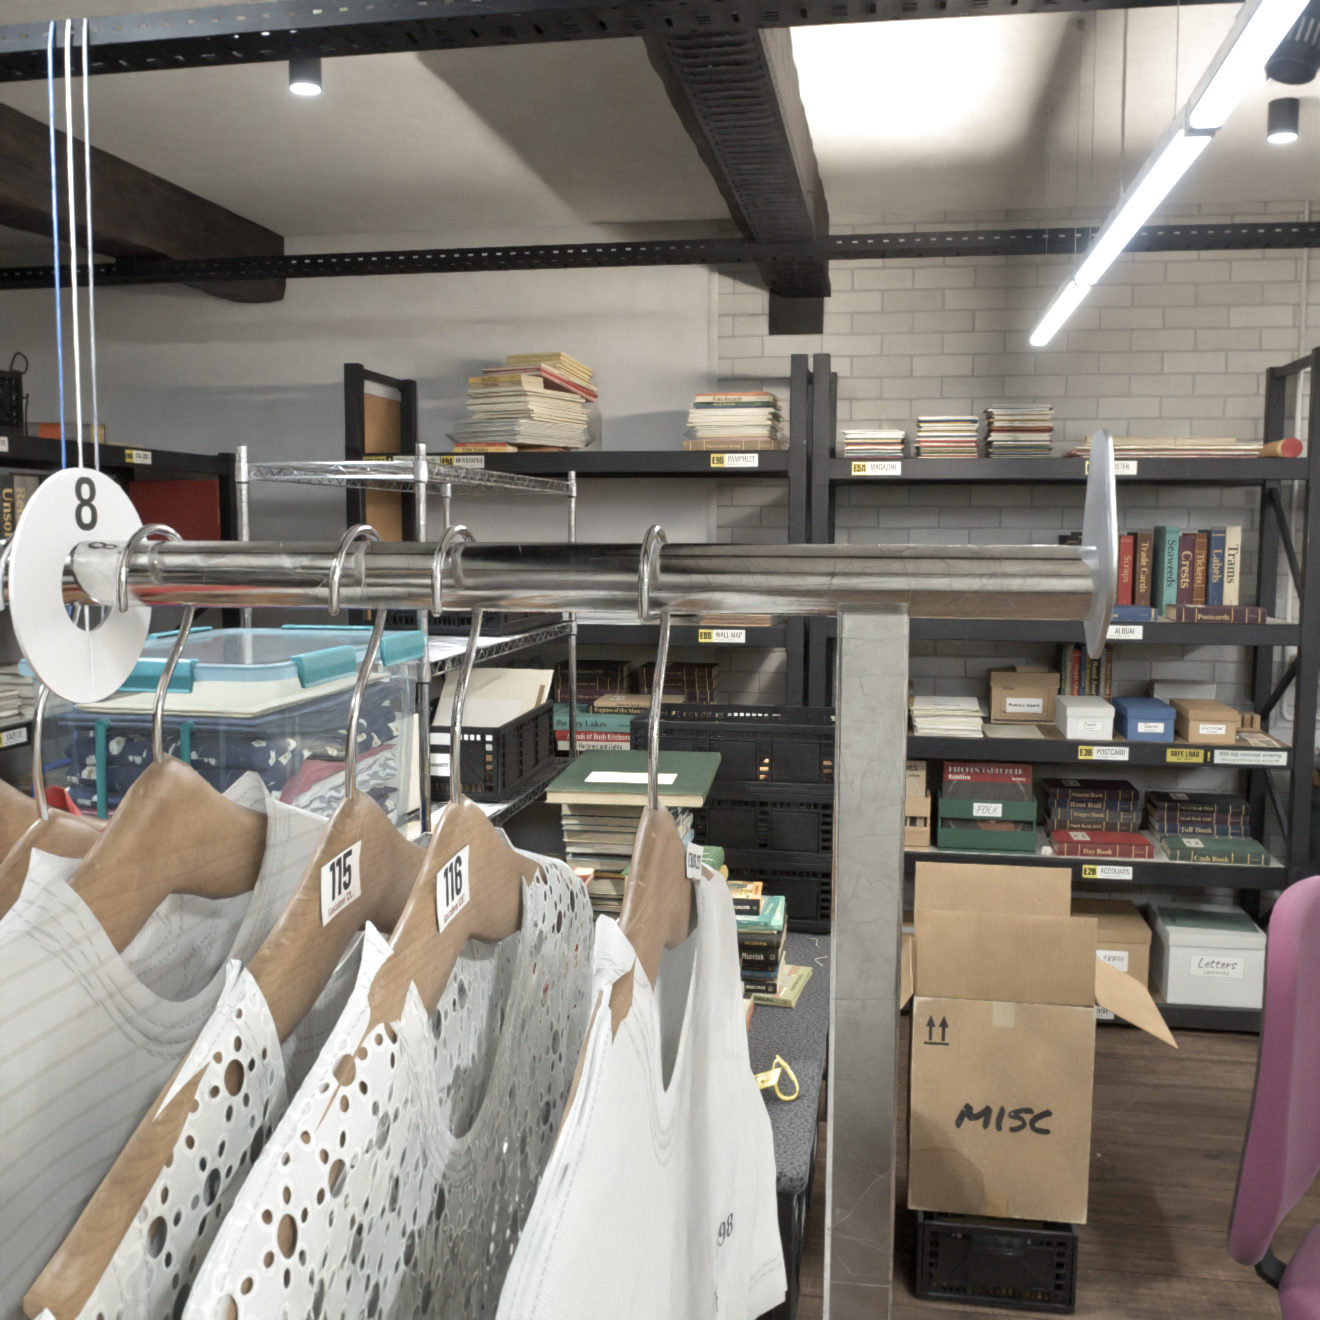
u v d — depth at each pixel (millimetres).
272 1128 404
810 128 3990
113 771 2102
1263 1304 2943
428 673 2817
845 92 3656
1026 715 4948
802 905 3305
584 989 653
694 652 5366
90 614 5838
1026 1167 2945
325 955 447
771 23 2273
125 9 3060
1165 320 4918
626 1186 365
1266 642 4378
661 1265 445
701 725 3303
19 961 397
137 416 5702
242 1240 305
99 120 3905
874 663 434
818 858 3285
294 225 5293
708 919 553
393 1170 423
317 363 5531
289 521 5624
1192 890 5107
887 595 432
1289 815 4450
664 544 450
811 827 3281
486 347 5394
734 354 5217
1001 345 5033
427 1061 417
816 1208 3380
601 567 446
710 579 440
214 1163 365
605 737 4786
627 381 5304
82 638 485
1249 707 5002
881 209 5001
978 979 2921
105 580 474
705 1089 567
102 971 433
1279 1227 3275
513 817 5576
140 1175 334
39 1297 301
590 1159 332
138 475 5729
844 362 5144
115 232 4319
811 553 438
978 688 5177
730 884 2942
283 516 5627
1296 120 3656
